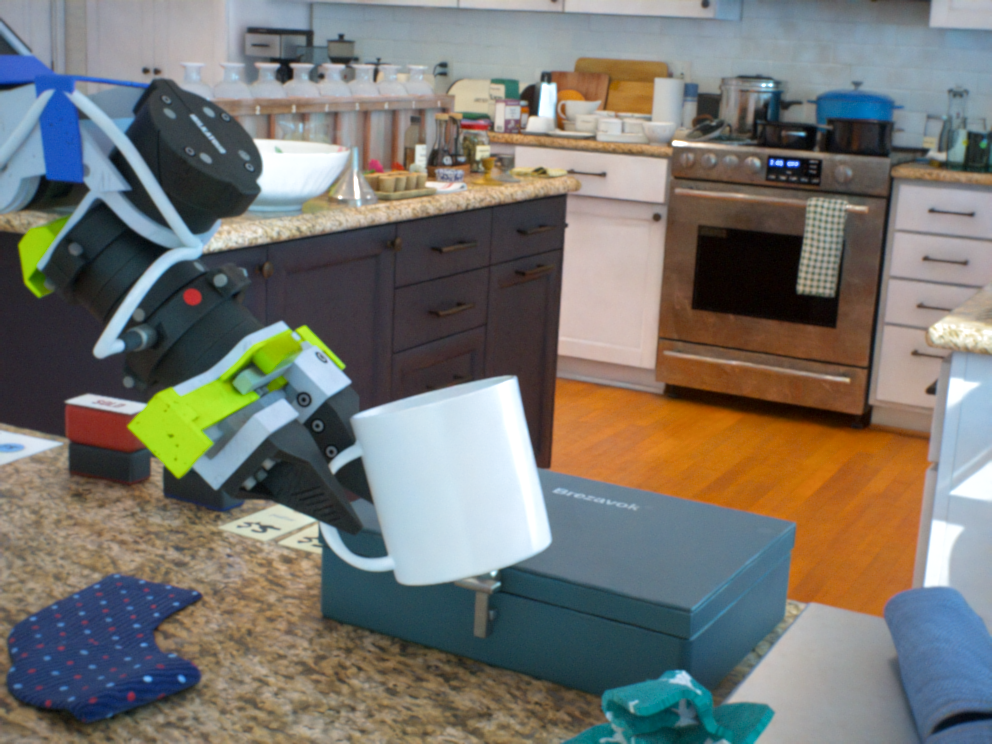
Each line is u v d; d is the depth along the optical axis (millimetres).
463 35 6072
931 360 4797
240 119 3018
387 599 877
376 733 761
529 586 825
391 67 5959
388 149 3555
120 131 650
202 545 1022
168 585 934
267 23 6152
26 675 793
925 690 697
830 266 4774
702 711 643
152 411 622
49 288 686
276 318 2730
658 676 793
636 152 5129
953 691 690
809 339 4941
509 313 3636
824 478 4396
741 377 5079
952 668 711
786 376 5002
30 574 953
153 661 796
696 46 5615
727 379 5105
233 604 921
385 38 6248
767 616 903
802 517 4016
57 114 662
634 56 5739
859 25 5315
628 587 802
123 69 6203
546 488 972
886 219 4795
